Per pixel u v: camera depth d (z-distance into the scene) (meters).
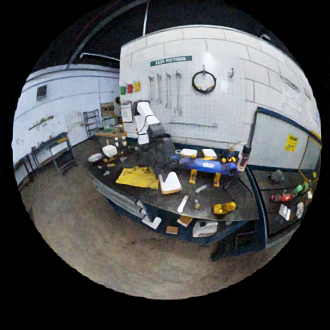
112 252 0.459
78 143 3.614
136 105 0.517
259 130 0.529
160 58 0.639
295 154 0.336
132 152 0.863
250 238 0.362
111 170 0.606
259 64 0.328
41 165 1.285
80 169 1.868
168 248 0.628
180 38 0.493
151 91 0.812
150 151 0.858
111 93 5.048
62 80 1.754
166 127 0.935
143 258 0.481
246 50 0.317
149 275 0.258
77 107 3.179
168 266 0.396
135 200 0.436
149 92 0.822
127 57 0.736
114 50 2.440
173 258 0.498
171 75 0.687
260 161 0.601
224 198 0.373
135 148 0.896
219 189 0.433
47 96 1.297
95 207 1.028
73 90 2.622
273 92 0.375
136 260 0.439
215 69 0.536
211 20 0.720
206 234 0.560
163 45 0.578
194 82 0.650
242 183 0.408
